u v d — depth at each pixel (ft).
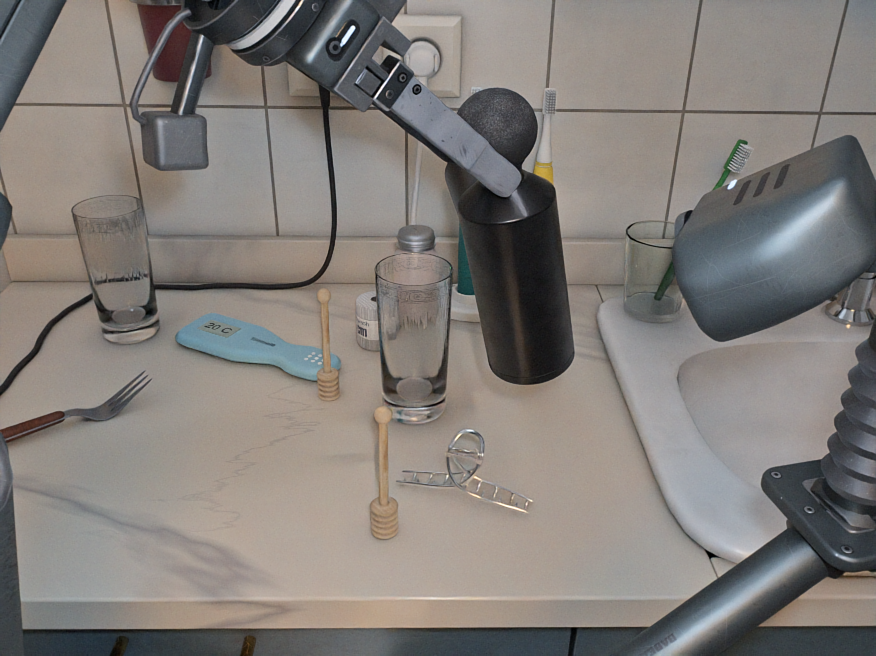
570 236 3.142
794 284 0.953
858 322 2.805
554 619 1.826
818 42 2.805
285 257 3.104
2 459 0.901
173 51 2.486
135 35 2.753
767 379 2.788
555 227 1.588
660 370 2.538
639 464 2.210
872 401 1.072
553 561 1.890
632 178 3.032
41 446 2.239
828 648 2.076
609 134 2.949
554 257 1.611
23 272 3.114
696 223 1.056
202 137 1.179
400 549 1.916
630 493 2.104
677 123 2.934
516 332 1.680
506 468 2.186
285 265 3.120
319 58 1.133
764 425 2.852
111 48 2.772
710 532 1.907
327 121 2.777
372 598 1.787
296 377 2.567
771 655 2.085
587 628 2.023
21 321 2.860
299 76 2.772
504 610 1.809
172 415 2.377
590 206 3.083
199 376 2.564
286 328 2.845
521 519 2.012
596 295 3.110
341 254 3.102
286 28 1.125
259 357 2.605
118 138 2.923
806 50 2.817
